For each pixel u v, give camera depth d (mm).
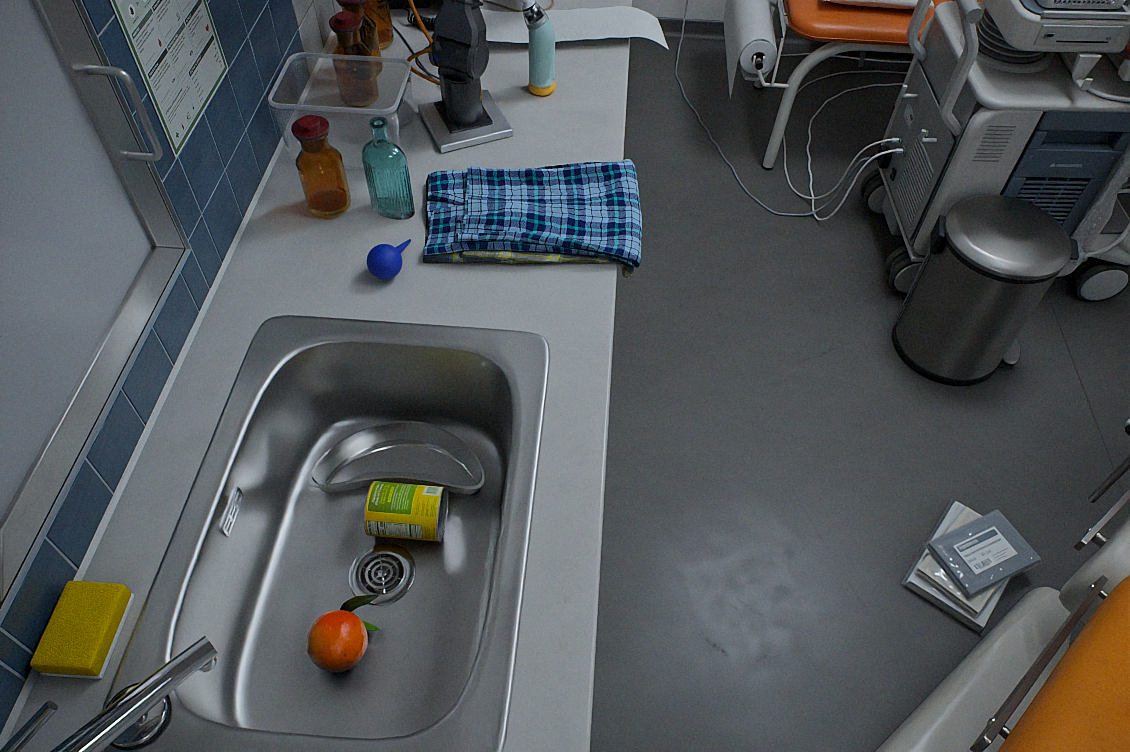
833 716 1741
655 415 2207
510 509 1027
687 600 1892
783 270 2548
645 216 2689
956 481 2097
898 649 1831
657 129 2975
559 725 874
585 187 1378
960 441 2172
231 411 1110
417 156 1452
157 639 921
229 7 1240
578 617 946
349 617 1062
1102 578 1206
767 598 1898
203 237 1210
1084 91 1990
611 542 1978
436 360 1208
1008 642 1712
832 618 1872
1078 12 1819
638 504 2042
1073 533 2013
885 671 1800
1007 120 1993
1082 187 2151
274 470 1183
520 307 1237
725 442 2158
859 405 2238
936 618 1876
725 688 1773
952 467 2122
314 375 1220
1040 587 1817
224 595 1049
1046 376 2310
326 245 1312
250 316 1218
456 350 1190
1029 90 1989
